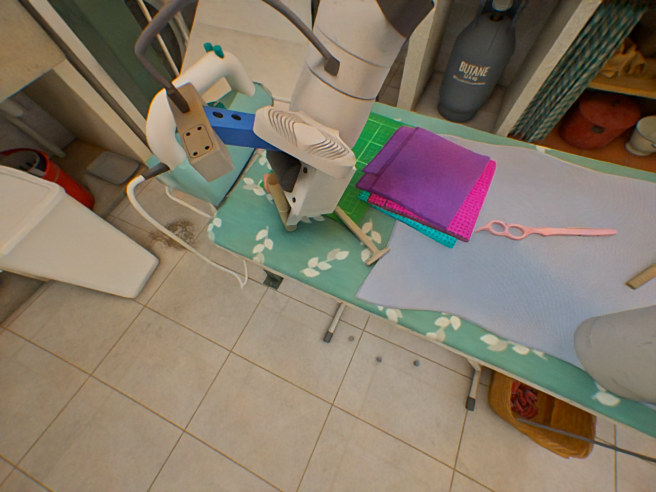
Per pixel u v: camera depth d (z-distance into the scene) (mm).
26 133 1484
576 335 326
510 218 400
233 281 1325
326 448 1033
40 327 1258
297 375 1142
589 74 1210
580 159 442
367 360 1159
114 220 1492
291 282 1315
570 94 1284
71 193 1359
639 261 367
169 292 1310
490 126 1712
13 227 816
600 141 1450
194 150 198
